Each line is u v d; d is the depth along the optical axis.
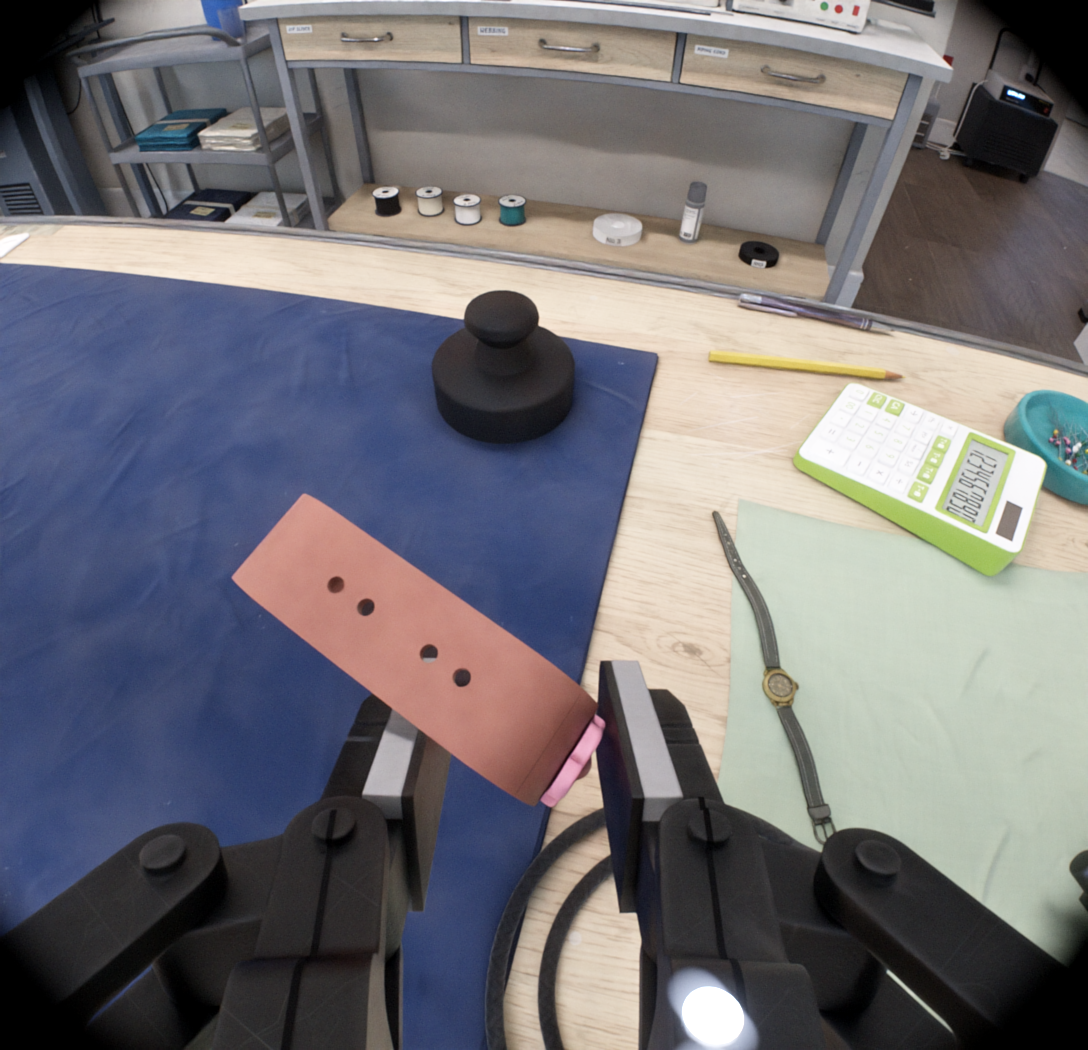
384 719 0.096
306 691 0.292
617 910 0.244
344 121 1.964
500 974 0.217
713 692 0.303
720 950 0.053
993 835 0.257
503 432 0.387
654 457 0.400
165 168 2.243
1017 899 0.238
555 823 0.265
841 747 0.285
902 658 0.313
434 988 0.219
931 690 0.302
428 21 1.305
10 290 0.520
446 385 0.383
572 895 0.242
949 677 0.306
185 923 0.057
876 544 0.359
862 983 0.061
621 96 1.719
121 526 0.350
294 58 1.430
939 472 0.369
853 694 0.301
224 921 0.059
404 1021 0.212
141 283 0.516
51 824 0.247
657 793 0.076
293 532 0.093
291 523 0.095
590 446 0.395
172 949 0.058
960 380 0.459
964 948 0.051
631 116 1.759
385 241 0.561
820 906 0.063
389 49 1.374
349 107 1.921
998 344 0.484
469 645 0.086
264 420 0.406
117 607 0.317
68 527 0.349
